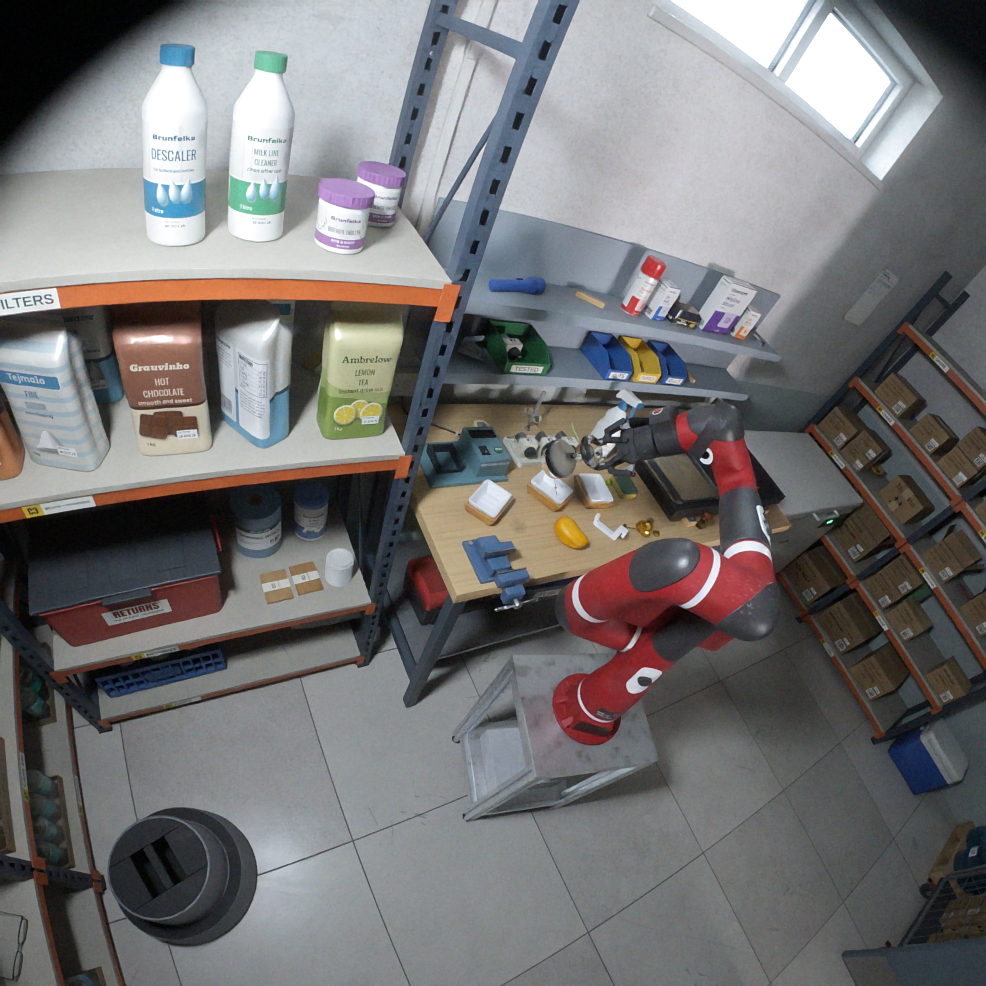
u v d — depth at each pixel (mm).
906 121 1243
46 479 728
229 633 1351
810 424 2854
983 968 1440
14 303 463
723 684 2650
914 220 1634
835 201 1435
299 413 1030
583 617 1027
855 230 1593
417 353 1285
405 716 1927
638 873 1926
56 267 476
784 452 2503
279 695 1781
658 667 1087
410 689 1826
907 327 2240
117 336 640
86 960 1042
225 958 1280
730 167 1207
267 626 1419
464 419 1581
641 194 1205
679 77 930
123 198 602
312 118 761
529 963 1604
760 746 2519
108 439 818
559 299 1307
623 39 818
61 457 727
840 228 1561
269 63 456
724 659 2753
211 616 1345
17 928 778
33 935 788
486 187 650
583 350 1615
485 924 1628
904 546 2537
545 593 2141
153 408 758
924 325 2434
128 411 866
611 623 1099
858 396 2896
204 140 492
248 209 598
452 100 827
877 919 2203
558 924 1713
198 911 1109
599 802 2035
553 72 848
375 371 926
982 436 2099
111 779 1402
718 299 1530
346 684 1903
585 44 809
